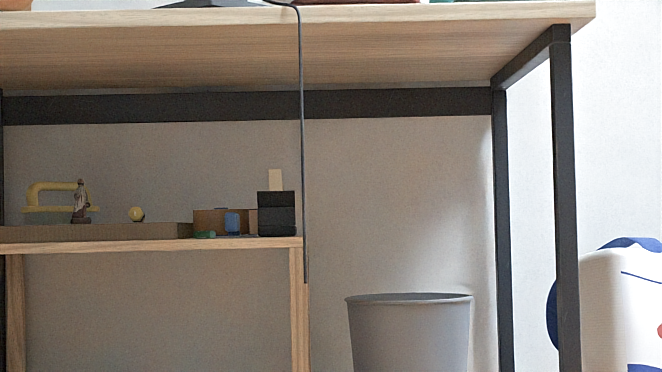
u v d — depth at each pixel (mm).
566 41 1695
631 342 1737
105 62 1981
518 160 2349
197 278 2330
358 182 2343
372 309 1993
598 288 1795
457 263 2339
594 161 2351
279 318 2329
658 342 1751
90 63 1989
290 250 1911
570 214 1684
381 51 1928
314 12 1651
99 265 2328
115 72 2108
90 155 2337
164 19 1647
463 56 2008
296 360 1904
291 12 1650
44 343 2320
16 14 1644
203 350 2324
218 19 1648
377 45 1863
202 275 2330
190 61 1992
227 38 1760
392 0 1696
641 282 1763
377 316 1987
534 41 1834
